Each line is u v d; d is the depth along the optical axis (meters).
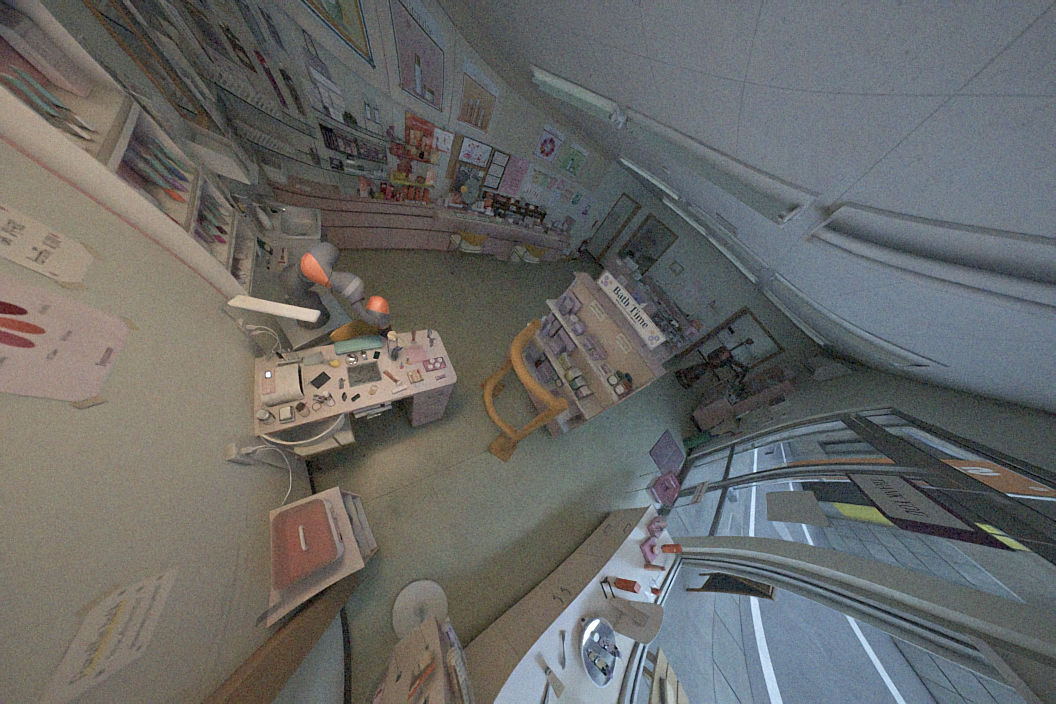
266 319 1.204
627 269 4.196
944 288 0.669
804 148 0.610
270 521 0.765
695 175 1.301
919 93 0.444
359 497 1.403
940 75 0.420
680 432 3.754
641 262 7.609
